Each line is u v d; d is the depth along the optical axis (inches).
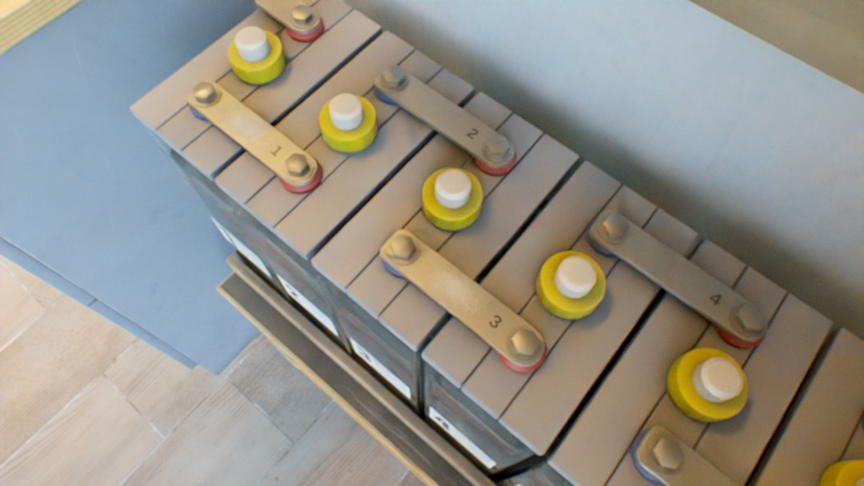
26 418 44.88
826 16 12.21
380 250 16.59
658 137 18.64
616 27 16.64
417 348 16.07
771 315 16.30
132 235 28.52
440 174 16.72
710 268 16.90
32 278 49.83
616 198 17.88
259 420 44.90
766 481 14.45
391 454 43.89
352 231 17.36
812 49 12.90
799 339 16.00
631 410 15.17
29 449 43.92
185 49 24.24
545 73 20.04
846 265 17.26
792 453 14.73
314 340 29.46
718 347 15.90
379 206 17.72
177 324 36.82
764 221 18.18
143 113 19.18
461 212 16.79
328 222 17.48
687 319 16.23
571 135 21.53
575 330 16.08
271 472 43.31
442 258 16.48
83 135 22.81
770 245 18.76
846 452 14.77
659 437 14.38
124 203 26.79
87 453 43.82
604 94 18.87
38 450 43.90
